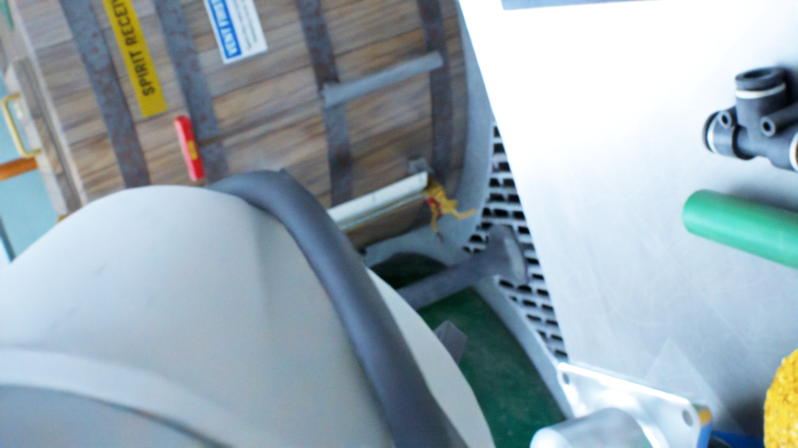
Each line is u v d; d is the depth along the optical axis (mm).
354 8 2286
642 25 350
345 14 2280
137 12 2108
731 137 308
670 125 356
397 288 2966
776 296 337
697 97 337
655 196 379
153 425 76
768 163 318
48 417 75
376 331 95
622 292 425
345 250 107
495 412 2631
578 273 453
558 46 402
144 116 2145
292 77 2264
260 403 99
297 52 2254
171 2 2128
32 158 3172
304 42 2255
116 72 2105
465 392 129
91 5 2076
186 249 114
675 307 393
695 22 325
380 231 2783
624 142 384
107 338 97
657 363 420
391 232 2859
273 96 2259
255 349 104
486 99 2418
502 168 2797
